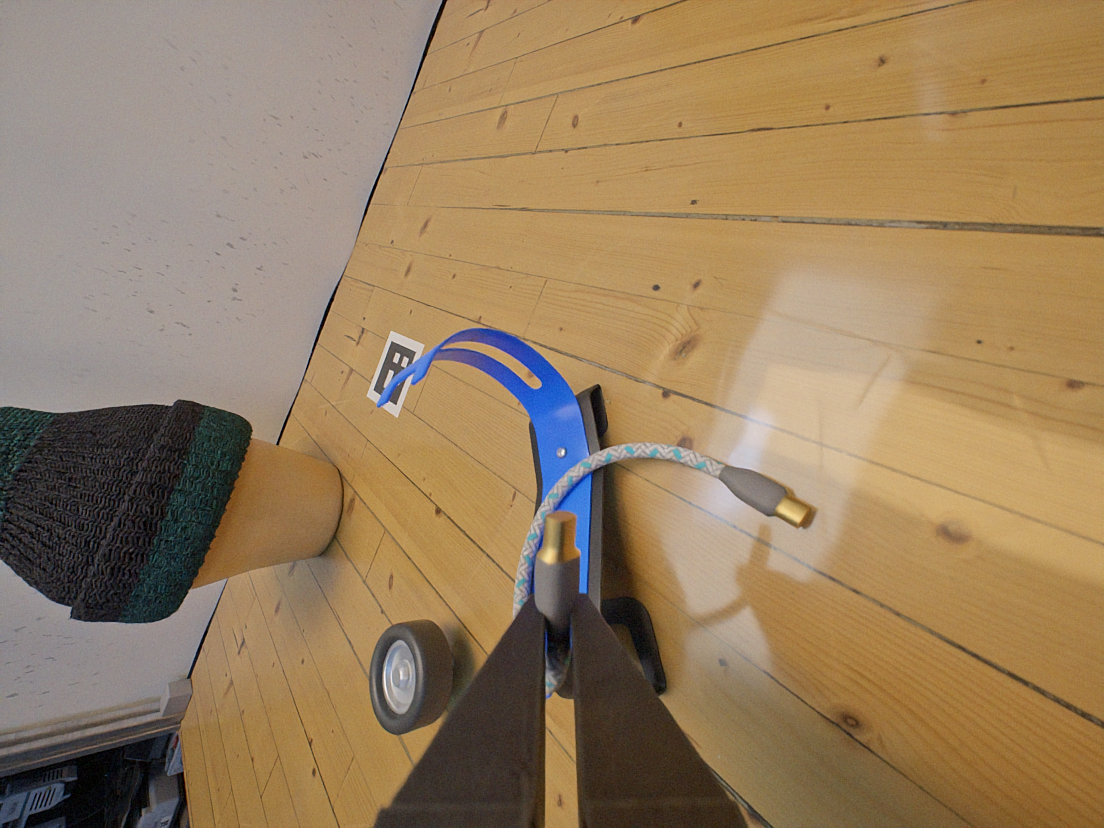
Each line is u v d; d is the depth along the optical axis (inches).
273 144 20.03
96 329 17.92
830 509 7.26
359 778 13.36
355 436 18.39
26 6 14.62
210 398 21.35
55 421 13.08
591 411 9.98
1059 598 5.52
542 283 13.03
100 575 11.64
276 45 18.89
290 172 20.71
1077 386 5.82
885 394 7.12
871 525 6.87
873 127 8.14
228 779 18.85
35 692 20.52
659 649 8.52
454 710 3.79
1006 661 5.68
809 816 6.58
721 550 8.20
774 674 7.24
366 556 15.83
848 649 6.71
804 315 8.18
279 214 20.61
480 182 16.52
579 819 3.78
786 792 6.81
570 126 13.83
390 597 14.38
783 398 8.09
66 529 11.60
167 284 19.15
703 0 11.47
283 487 15.97
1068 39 6.65
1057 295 6.12
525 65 16.32
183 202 18.39
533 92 15.58
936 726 5.95
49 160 15.81
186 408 14.74
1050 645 5.48
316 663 16.39
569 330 11.91
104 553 11.63
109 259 17.77
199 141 18.25
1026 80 6.86
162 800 34.84
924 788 5.89
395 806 2.84
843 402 7.47
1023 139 6.73
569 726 9.36
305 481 16.75
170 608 13.06
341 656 15.44
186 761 22.22
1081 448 5.68
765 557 7.71
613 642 4.68
